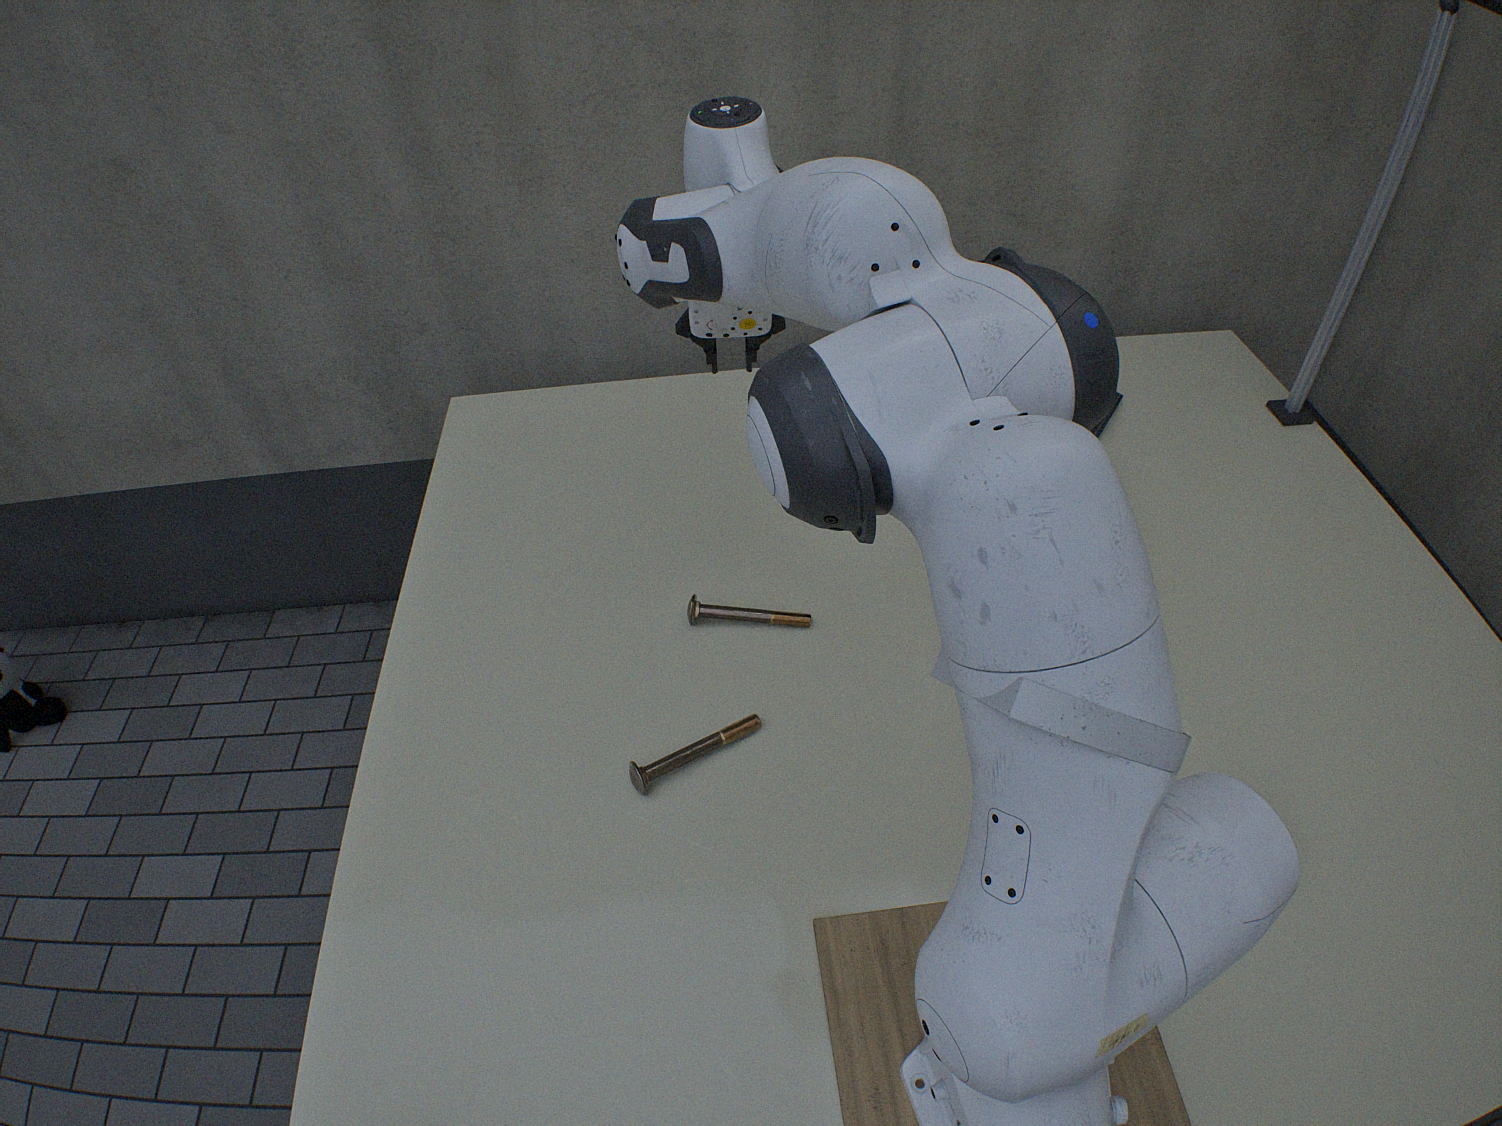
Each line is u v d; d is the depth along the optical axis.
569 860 0.861
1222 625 1.043
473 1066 0.721
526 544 1.197
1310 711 0.946
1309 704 0.953
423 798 0.916
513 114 1.332
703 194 0.744
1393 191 1.053
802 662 1.030
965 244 1.564
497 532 1.217
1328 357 1.782
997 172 1.466
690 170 0.789
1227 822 0.450
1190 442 1.304
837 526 0.451
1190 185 1.500
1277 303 1.698
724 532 1.199
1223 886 0.428
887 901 0.819
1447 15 0.873
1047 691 0.375
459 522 1.235
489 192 1.423
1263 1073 0.682
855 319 0.481
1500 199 1.254
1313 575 1.096
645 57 1.287
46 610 2.068
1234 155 1.459
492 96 1.308
